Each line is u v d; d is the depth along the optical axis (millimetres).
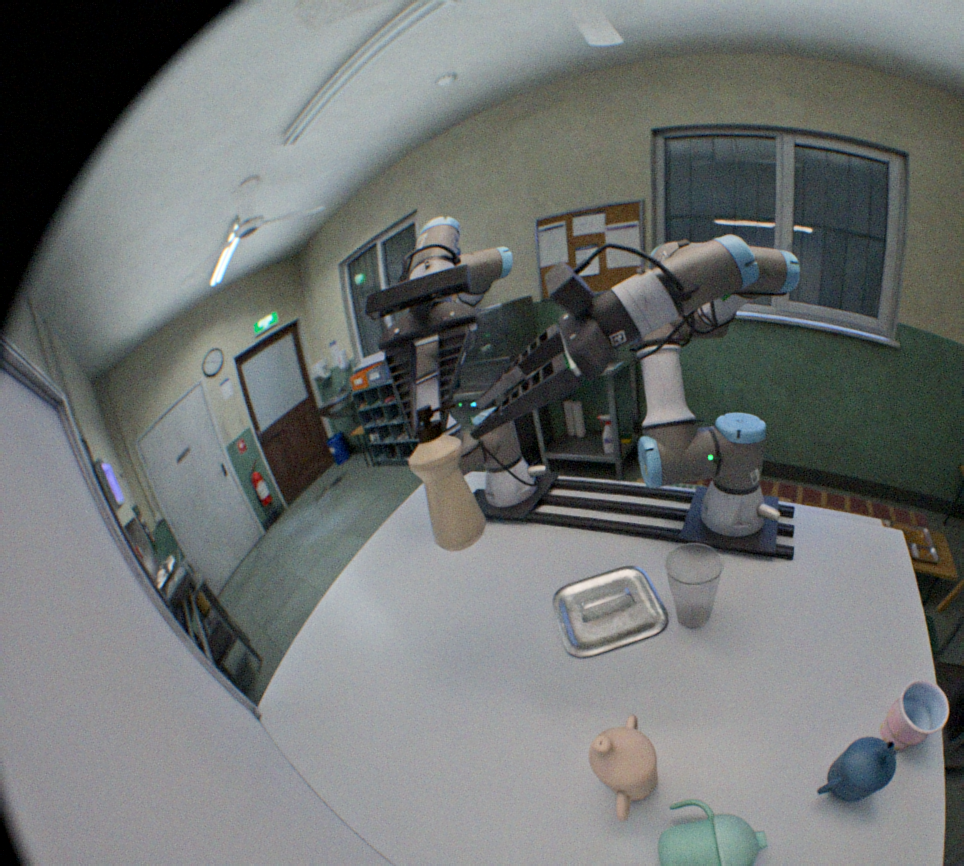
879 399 1952
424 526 821
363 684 509
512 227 1562
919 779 421
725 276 291
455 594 667
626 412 2465
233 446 1639
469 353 1920
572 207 1459
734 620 631
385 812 361
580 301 250
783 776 449
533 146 1086
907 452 2122
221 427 1382
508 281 1867
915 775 426
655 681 554
